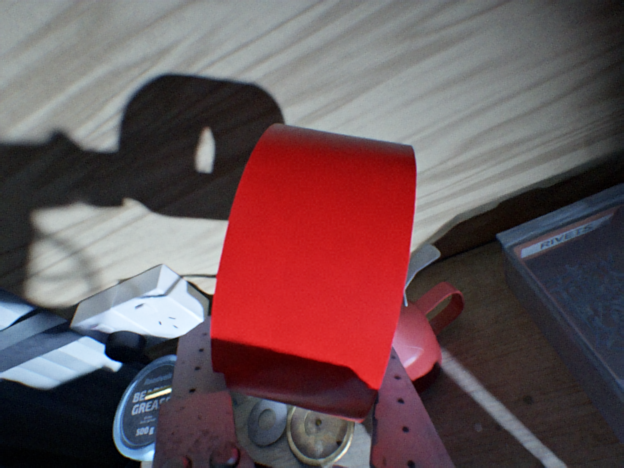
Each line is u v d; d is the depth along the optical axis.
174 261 0.361
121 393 0.668
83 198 0.295
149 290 0.339
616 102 0.292
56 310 0.393
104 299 0.365
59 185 0.284
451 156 0.310
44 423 0.720
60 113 0.245
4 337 0.471
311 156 0.109
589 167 0.338
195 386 0.105
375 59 0.245
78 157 0.269
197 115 0.258
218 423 0.082
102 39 0.217
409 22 0.231
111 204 0.303
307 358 0.099
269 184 0.102
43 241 0.322
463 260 0.399
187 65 0.233
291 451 0.347
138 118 0.254
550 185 0.349
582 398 0.279
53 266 0.345
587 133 0.310
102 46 0.220
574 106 0.290
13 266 0.339
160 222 0.323
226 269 0.097
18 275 0.348
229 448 0.075
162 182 0.294
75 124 0.252
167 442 0.078
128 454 0.334
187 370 0.112
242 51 0.231
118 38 0.218
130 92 0.241
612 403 0.236
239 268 0.096
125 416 0.366
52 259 0.339
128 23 0.213
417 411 0.099
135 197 0.301
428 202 0.345
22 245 0.323
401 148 0.119
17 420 0.696
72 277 0.359
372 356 0.096
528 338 0.322
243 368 0.106
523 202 0.361
